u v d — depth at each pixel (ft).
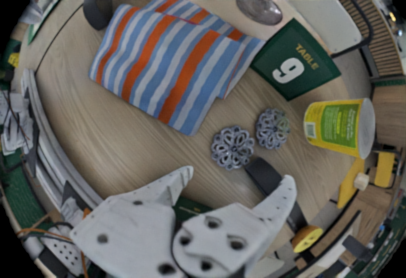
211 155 0.554
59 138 0.477
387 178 1.108
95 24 0.342
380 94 2.939
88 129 0.503
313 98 0.604
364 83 3.621
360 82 3.561
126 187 0.548
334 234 3.386
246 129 0.578
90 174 0.521
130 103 0.520
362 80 3.583
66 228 0.184
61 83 0.448
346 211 3.768
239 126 0.574
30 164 0.304
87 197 0.467
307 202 0.669
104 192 0.537
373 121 0.297
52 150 0.398
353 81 3.477
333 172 0.676
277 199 0.192
